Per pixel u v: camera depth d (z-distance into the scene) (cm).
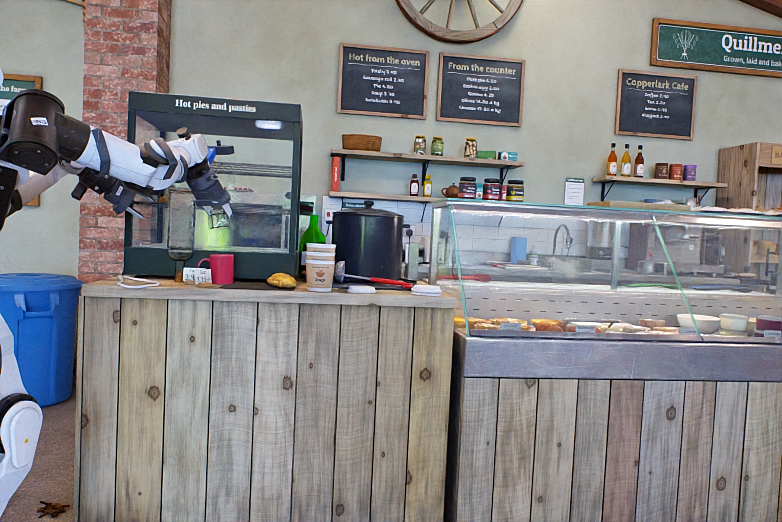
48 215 407.6
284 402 187.4
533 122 452.1
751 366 200.4
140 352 180.6
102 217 380.6
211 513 186.0
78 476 179.8
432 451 194.9
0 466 136.2
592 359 192.3
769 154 435.1
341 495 191.4
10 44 399.0
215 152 182.6
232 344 184.3
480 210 222.5
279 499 188.7
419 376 193.1
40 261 408.4
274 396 186.9
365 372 190.5
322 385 188.8
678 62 463.8
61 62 404.0
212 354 183.6
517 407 189.8
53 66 403.4
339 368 189.3
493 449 189.3
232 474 186.3
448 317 193.4
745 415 201.7
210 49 417.0
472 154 424.3
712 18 468.1
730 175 459.8
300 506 189.8
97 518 181.3
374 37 432.3
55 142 121.5
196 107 201.0
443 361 193.9
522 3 446.3
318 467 189.9
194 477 184.7
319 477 190.1
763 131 479.0
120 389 180.3
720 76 471.5
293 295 183.8
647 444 196.7
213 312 183.1
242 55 420.1
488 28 433.5
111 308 178.8
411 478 194.4
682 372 197.0
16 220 405.0
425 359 193.0
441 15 438.3
